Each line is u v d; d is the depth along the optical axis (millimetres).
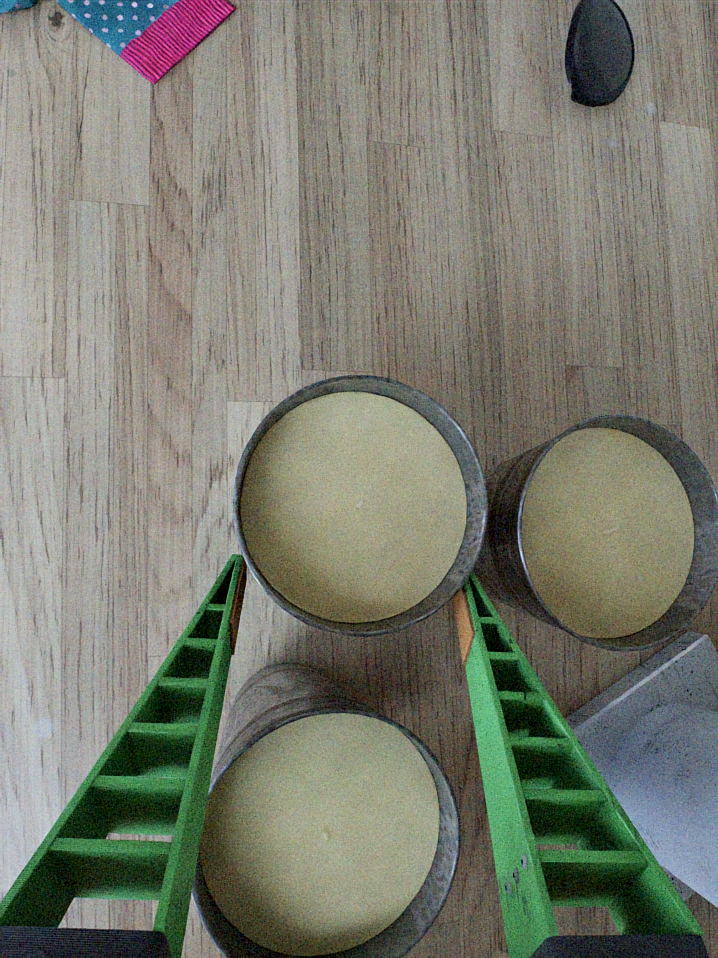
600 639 233
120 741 154
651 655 385
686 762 310
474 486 221
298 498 214
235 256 347
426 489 224
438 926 342
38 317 321
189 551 329
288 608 197
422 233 374
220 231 347
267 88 360
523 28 402
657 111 421
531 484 234
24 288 321
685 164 422
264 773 204
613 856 140
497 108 393
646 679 363
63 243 327
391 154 374
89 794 143
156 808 151
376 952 200
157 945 118
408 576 220
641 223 410
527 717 182
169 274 338
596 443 242
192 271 341
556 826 161
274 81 361
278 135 359
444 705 353
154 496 327
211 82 352
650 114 419
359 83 373
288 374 348
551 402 384
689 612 232
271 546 211
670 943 126
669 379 404
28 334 320
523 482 224
